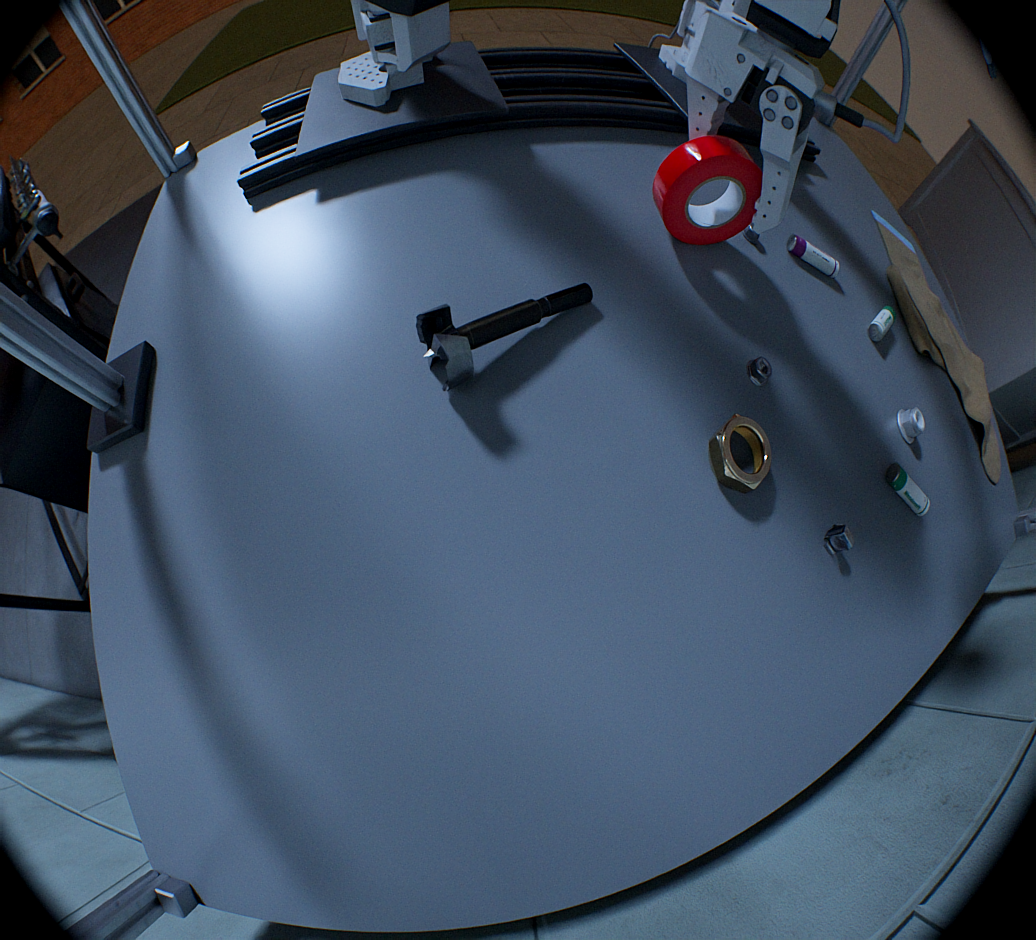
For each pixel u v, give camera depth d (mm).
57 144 2234
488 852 135
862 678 154
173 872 108
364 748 147
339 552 169
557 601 167
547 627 164
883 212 278
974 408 202
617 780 146
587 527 176
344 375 191
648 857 133
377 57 219
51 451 485
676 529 176
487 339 180
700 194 239
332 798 138
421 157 237
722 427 178
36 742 294
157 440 179
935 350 219
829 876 110
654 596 169
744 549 174
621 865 132
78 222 1503
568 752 150
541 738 152
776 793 139
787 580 171
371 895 123
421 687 156
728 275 218
